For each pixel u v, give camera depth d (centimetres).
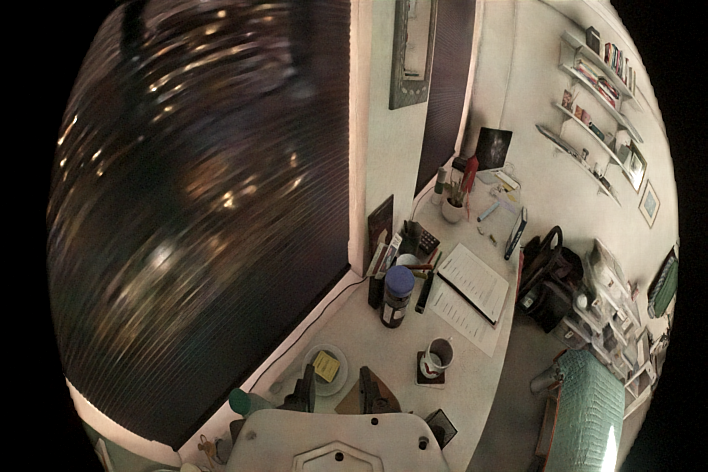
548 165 116.3
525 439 81.6
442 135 108.0
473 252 87.9
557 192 118.2
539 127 101.7
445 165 145.6
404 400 50.0
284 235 42.2
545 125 104.1
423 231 93.9
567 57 57.3
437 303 70.9
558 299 115.6
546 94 91.0
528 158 128.6
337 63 33.9
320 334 62.6
